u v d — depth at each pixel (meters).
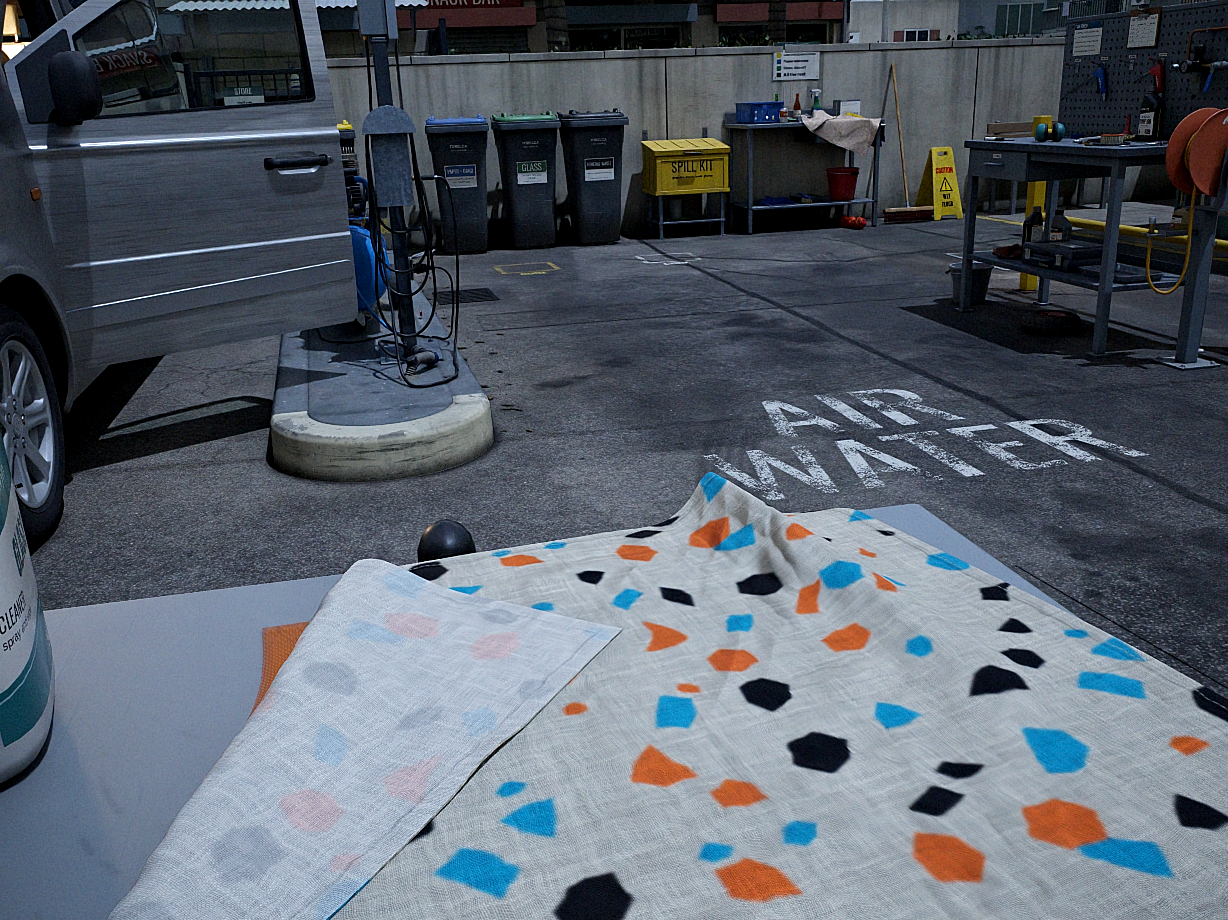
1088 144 4.510
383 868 0.285
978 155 5.273
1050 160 4.748
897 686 0.362
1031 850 0.282
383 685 0.366
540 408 4.132
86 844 0.302
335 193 3.854
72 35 3.237
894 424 3.766
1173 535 2.761
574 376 4.591
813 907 0.266
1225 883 0.267
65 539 3.025
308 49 3.717
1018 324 5.248
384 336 4.796
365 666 0.373
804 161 9.447
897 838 0.289
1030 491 3.101
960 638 0.378
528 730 0.345
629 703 0.358
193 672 0.393
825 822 0.296
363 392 3.870
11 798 0.324
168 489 3.397
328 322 3.963
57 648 0.415
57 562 2.870
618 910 0.267
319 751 0.327
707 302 6.099
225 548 2.919
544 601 0.432
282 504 3.229
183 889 0.265
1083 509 2.956
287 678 0.353
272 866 0.281
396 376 4.081
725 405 4.076
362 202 4.962
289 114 3.696
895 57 9.342
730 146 9.182
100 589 2.695
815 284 6.537
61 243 3.293
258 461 3.636
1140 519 2.874
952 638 0.378
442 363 4.264
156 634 0.423
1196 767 0.315
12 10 5.418
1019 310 5.570
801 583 0.430
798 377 4.434
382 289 4.758
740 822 0.298
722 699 0.358
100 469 3.617
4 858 0.298
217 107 3.533
